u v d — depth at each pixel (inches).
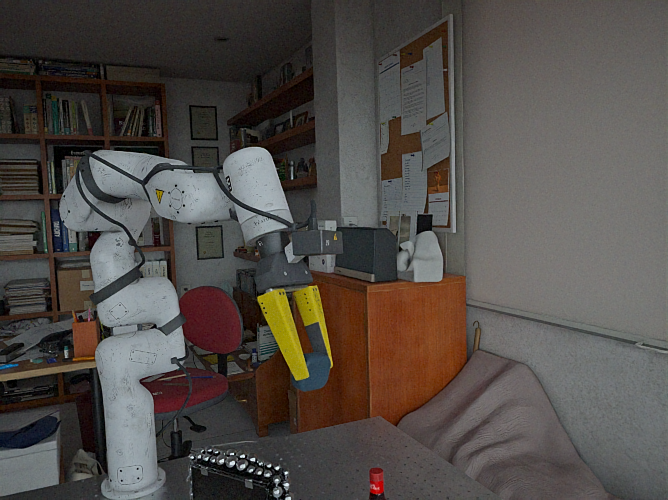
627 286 57.09
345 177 102.66
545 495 54.83
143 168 37.43
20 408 146.36
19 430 82.10
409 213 83.75
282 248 30.19
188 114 172.32
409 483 42.99
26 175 143.73
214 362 131.33
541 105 65.96
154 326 47.14
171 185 31.59
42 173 144.48
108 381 41.61
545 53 64.90
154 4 109.65
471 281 79.95
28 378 154.27
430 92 84.05
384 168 100.99
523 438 65.98
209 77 170.82
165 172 32.39
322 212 110.55
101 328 93.35
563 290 64.74
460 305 79.50
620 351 59.67
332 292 83.31
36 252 151.50
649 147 53.94
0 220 141.76
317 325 31.29
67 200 39.43
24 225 144.25
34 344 92.33
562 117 63.26
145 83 153.86
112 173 37.06
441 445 66.31
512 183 71.17
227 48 140.94
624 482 60.27
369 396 74.11
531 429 67.17
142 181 34.46
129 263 43.47
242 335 101.75
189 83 171.86
